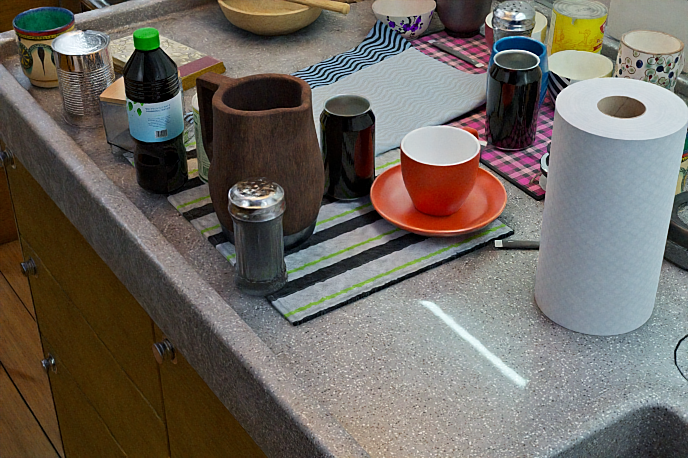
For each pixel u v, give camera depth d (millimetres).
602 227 1081
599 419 1013
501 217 1333
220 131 1205
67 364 1818
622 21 1652
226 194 1229
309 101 1190
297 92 1240
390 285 1225
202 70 1616
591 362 1121
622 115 1103
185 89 1604
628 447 1052
